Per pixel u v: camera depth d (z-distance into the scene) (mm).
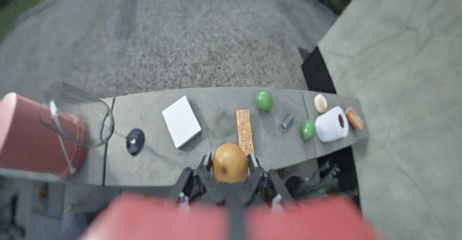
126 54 819
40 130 104
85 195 540
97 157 238
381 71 430
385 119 432
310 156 381
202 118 340
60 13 755
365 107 560
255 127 366
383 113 442
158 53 882
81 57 703
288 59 1178
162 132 305
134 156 270
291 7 1654
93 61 727
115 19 901
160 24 978
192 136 310
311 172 982
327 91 880
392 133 392
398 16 275
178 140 293
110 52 789
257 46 1123
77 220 382
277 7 1514
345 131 332
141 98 315
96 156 238
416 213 227
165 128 310
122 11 950
